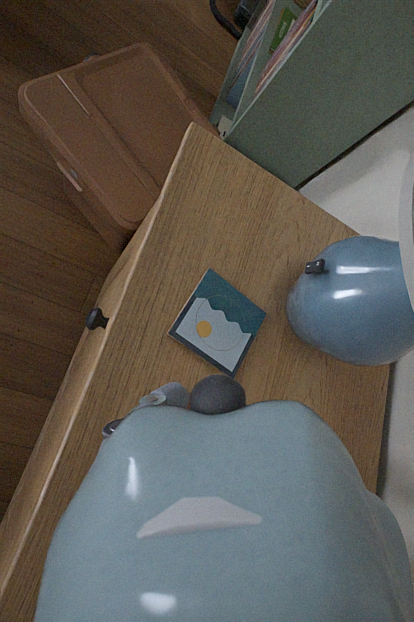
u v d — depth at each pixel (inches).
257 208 17.16
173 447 2.67
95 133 28.93
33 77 45.19
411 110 28.79
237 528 2.04
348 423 17.55
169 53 56.15
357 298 12.45
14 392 38.17
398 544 2.80
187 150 15.79
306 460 2.45
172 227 14.75
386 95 28.15
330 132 32.77
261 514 2.10
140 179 30.18
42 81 27.60
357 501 2.43
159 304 13.88
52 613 2.07
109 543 2.15
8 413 37.58
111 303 21.92
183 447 2.68
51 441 23.94
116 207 28.69
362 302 12.36
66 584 2.13
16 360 38.78
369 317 12.34
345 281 12.75
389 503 17.71
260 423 2.82
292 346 16.70
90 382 12.17
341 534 2.06
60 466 11.29
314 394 16.83
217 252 15.60
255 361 15.55
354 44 25.45
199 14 60.62
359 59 26.26
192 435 2.79
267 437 2.66
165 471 2.50
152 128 31.63
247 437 2.69
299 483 2.28
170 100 33.34
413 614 2.57
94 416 12.04
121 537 2.14
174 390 6.74
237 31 62.78
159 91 32.91
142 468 2.53
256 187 17.37
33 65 45.46
